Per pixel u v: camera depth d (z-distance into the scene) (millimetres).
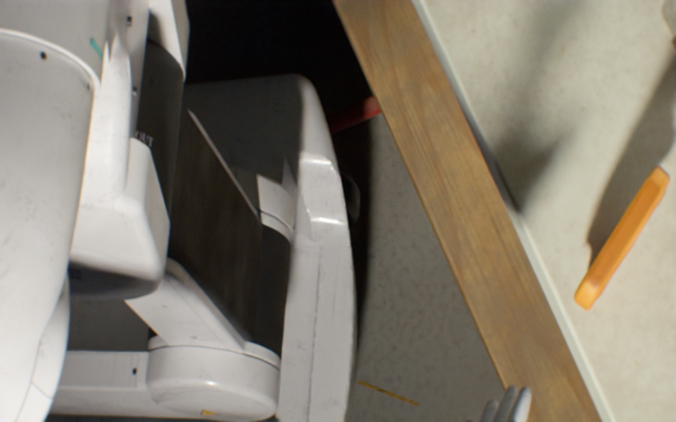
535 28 1385
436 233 1984
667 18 1362
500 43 1382
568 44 1381
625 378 1308
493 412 1167
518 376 1933
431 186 1994
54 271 800
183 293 1425
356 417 2163
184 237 1373
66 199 800
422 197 1991
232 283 1530
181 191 1362
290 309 1892
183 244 1371
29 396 815
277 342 1651
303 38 2301
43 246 788
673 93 1369
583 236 1338
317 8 2312
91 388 1657
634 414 1300
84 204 1108
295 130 1865
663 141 1358
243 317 1573
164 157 1265
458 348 2185
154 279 1261
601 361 1311
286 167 1858
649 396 1304
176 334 1563
